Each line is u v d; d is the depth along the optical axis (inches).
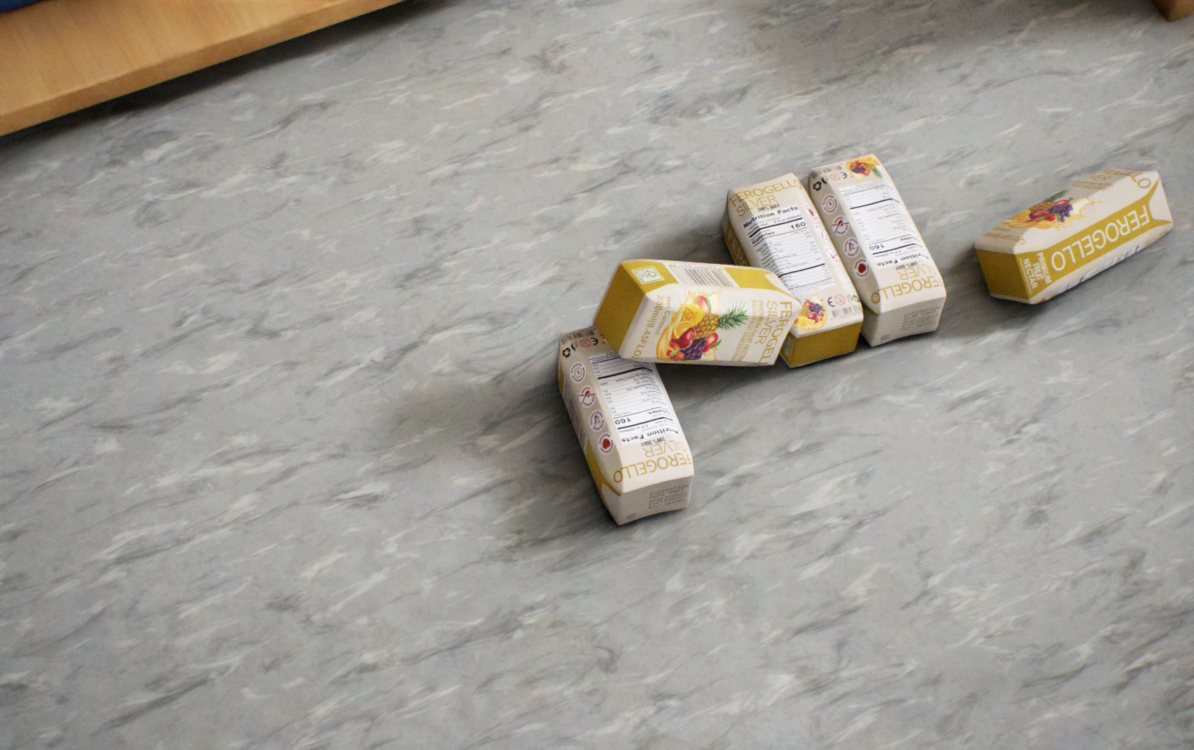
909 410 51.03
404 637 47.36
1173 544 49.62
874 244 51.29
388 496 49.08
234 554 48.14
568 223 53.18
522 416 50.34
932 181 54.46
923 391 51.31
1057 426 51.04
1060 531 49.62
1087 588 48.93
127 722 46.03
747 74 55.86
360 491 49.11
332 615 47.53
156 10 53.20
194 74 54.82
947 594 48.65
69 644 46.85
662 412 48.69
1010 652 48.02
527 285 52.19
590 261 52.65
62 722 45.95
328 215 52.88
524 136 54.44
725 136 54.81
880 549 49.12
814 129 55.08
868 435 50.62
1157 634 48.45
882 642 47.96
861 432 50.65
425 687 46.80
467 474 49.49
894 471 50.17
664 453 48.15
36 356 50.41
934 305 51.03
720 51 56.19
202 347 50.79
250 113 54.31
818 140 54.91
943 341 52.06
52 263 51.72
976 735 46.97
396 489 49.19
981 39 56.89
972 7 57.43
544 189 53.65
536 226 53.08
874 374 51.48
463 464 49.61
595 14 56.58
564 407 50.53
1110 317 52.68
